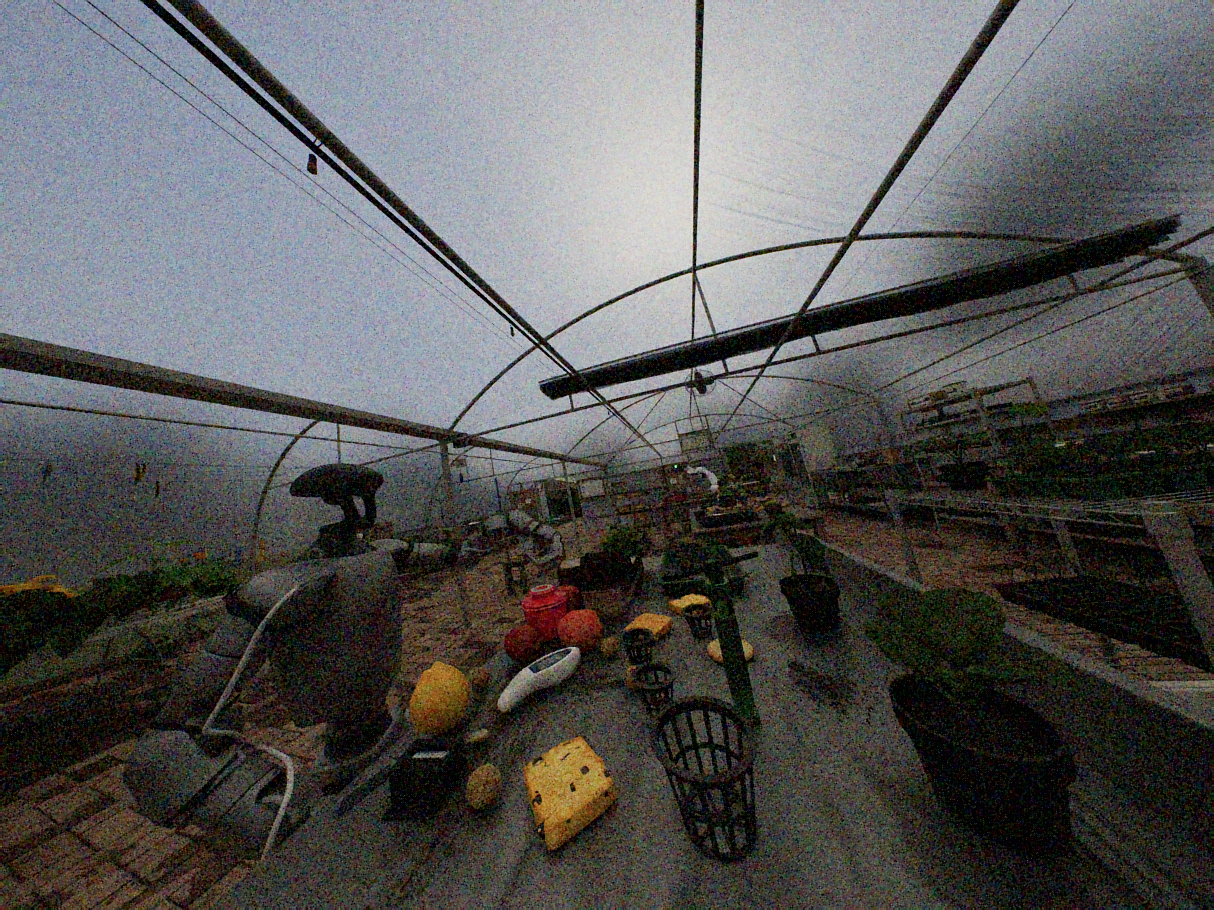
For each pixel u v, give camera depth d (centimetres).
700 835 20.6
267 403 154.7
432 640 236.0
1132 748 17.4
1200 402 149.7
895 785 21.4
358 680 41.8
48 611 136.0
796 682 34.7
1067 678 15.3
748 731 21.9
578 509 1598.9
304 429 356.6
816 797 21.7
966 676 18.4
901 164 71.6
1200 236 120.0
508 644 49.6
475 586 400.7
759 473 279.8
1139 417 173.7
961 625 21.0
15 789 119.8
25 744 152.3
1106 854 15.4
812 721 28.8
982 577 186.7
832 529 394.8
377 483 57.6
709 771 25.5
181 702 29.1
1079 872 15.0
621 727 32.5
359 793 24.9
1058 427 216.9
